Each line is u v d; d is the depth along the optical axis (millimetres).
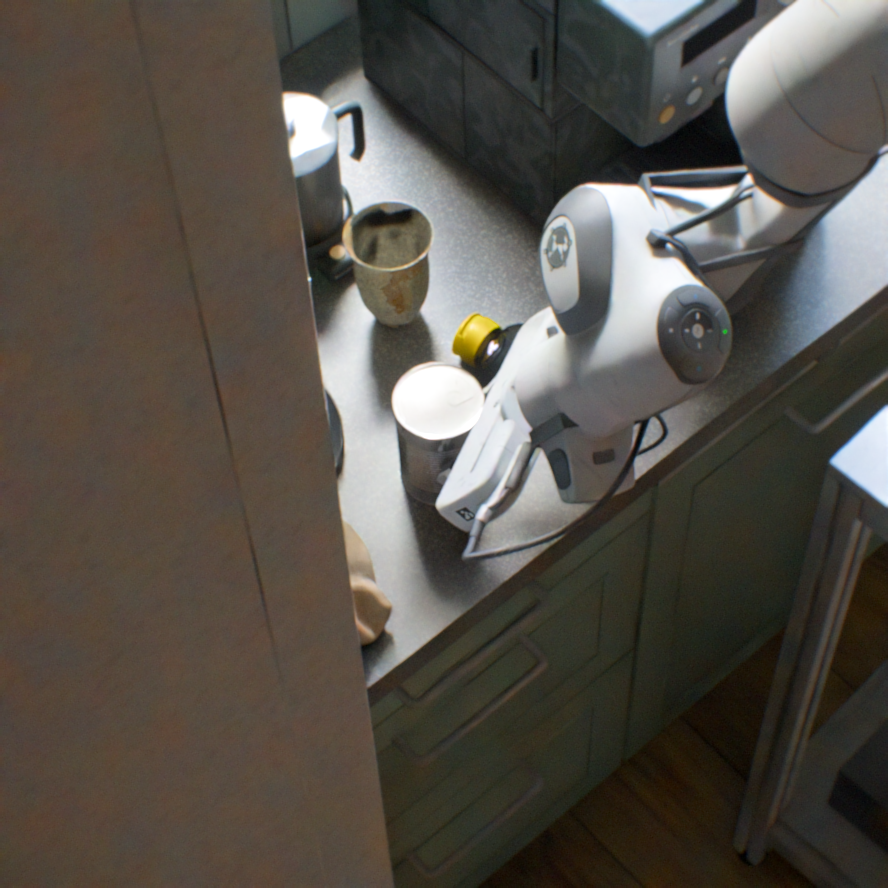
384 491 1697
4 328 653
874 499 1677
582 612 1944
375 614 1600
